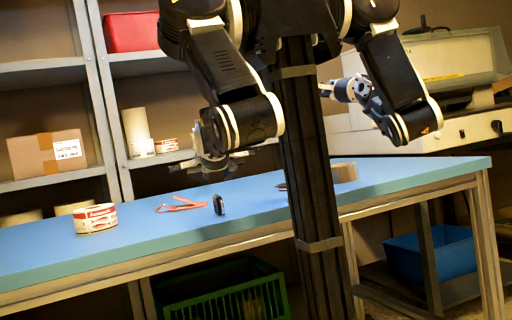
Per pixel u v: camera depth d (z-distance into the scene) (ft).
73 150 5.917
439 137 5.710
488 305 4.652
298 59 2.464
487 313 4.650
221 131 1.865
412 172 4.289
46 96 6.990
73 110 7.134
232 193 4.949
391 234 9.282
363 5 2.516
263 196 4.358
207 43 2.108
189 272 7.842
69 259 3.039
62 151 5.867
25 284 2.939
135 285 6.047
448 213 9.744
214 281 8.010
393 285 7.253
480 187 4.475
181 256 3.389
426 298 6.574
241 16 2.283
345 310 2.615
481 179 4.524
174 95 7.721
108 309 7.353
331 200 2.544
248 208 3.832
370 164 5.465
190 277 7.686
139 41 6.306
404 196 4.166
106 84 5.890
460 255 7.113
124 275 3.203
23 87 6.695
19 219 6.014
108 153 5.906
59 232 4.259
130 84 7.452
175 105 7.729
